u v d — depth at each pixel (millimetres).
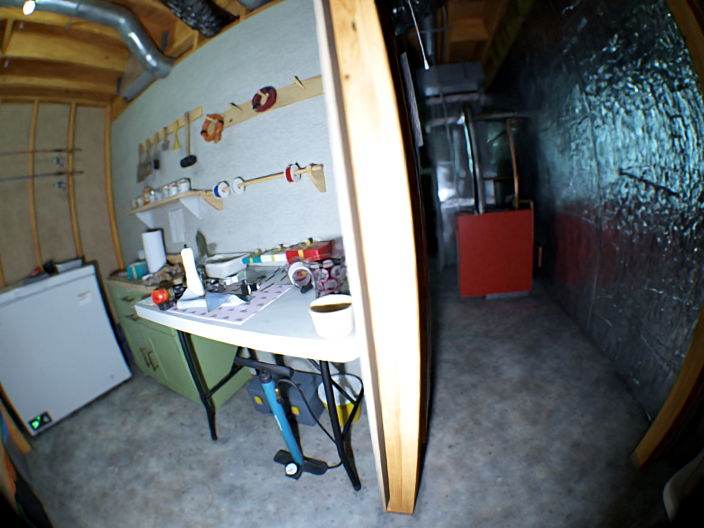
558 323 1348
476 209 1973
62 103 1097
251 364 694
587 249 1153
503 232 1871
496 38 1881
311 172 928
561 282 1527
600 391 673
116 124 1575
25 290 608
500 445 677
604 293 946
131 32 890
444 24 1661
